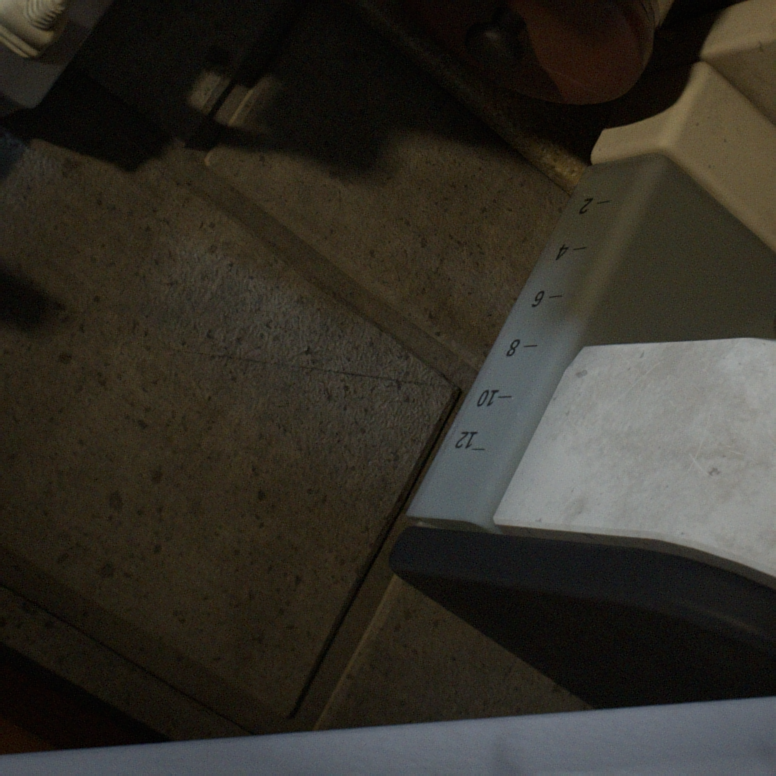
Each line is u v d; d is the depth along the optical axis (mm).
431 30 816
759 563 577
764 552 579
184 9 799
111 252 761
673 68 836
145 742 715
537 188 909
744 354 635
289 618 787
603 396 686
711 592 577
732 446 608
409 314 851
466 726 51
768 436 605
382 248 845
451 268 868
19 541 718
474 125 890
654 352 682
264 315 802
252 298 800
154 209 777
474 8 781
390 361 840
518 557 656
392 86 863
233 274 796
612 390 684
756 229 822
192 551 763
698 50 826
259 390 795
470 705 838
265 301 803
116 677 733
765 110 837
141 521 751
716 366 640
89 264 754
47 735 691
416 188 863
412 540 725
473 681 841
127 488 749
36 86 697
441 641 833
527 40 784
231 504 778
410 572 720
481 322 875
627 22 733
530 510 671
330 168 834
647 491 621
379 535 822
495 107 875
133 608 743
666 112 807
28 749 692
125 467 750
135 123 782
